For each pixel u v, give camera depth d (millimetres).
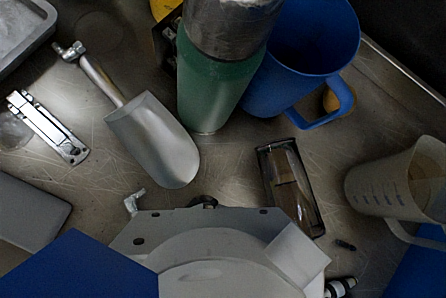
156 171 348
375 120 423
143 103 369
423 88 388
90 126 362
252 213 191
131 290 63
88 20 393
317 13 307
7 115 351
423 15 345
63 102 364
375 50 391
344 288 347
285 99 316
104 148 359
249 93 339
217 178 371
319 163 396
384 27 389
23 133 349
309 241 89
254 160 384
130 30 398
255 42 175
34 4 357
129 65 387
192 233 106
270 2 143
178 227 165
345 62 270
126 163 359
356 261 374
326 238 375
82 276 57
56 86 367
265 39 183
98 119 366
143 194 343
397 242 388
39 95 362
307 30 333
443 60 371
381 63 401
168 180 352
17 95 349
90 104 368
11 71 357
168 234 154
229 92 236
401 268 413
